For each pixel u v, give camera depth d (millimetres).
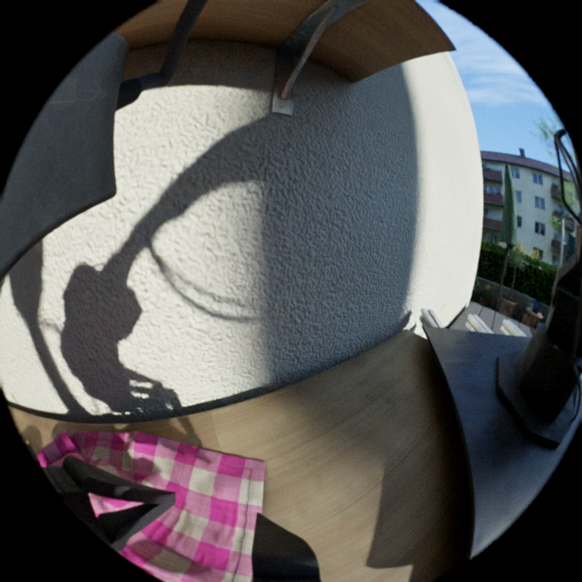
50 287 74
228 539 53
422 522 52
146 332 152
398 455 129
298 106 158
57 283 80
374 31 59
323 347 285
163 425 146
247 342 216
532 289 1563
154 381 166
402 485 96
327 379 244
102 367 126
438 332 277
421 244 366
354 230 250
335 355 307
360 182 233
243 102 131
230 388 222
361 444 149
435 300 515
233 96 123
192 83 96
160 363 167
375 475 114
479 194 718
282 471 125
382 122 221
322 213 218
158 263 145
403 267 344
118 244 118
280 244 203
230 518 72
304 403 206
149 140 103
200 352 189
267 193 179
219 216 163
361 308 306
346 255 255
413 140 271
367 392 218
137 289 139
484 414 108
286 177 183
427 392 201
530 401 74
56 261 76
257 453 141
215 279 178
